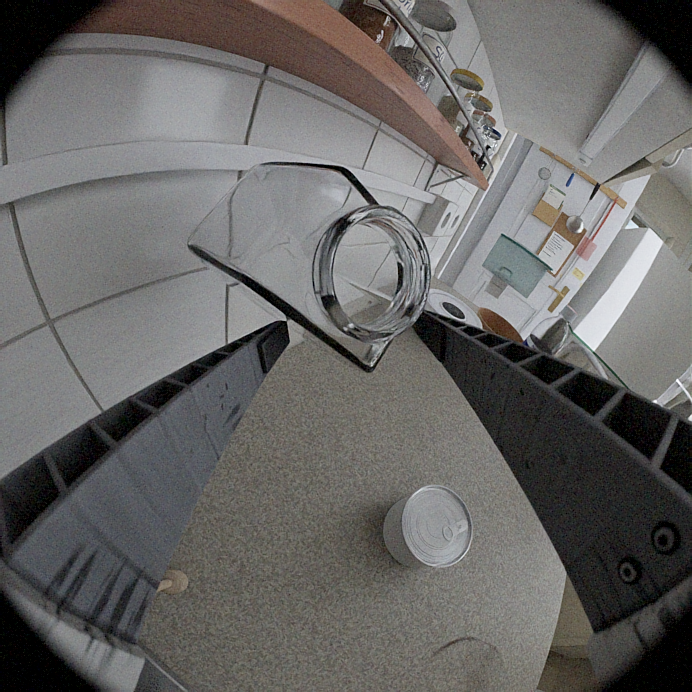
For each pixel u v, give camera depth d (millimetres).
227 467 219
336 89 130
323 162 185
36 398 94
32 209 52
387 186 282
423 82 132
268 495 215
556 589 184
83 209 78
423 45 86
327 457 267
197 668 73
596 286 1309
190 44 57
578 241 991
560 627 526
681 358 834
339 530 211
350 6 64
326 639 127
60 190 61
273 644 112
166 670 57
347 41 63
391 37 85
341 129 183
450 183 457
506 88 279
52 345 97
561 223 1011
